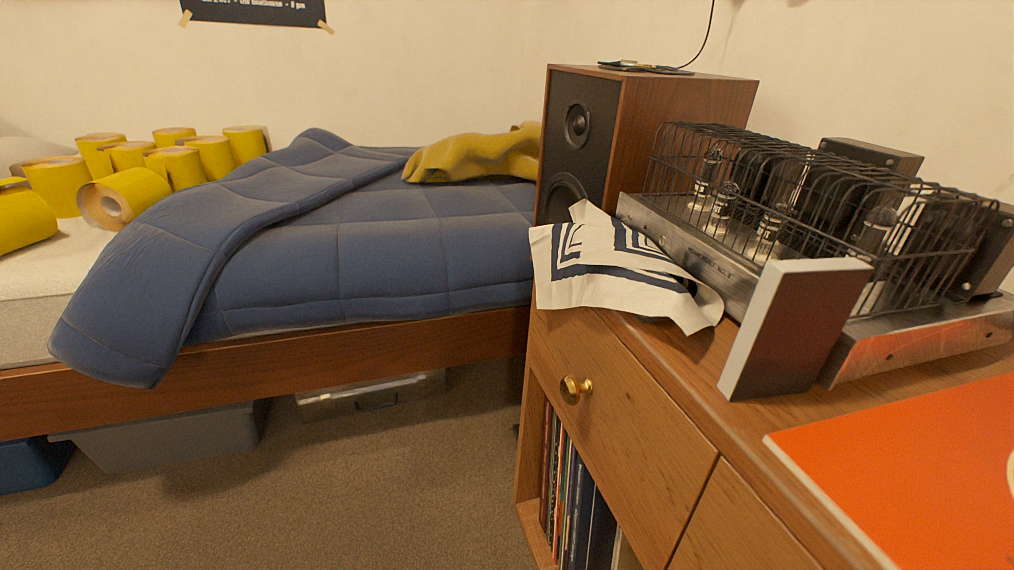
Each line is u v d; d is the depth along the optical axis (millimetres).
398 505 991
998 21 442
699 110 617
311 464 1071
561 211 779
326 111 1565
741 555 297
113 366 696
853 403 323
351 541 915
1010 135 445
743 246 437
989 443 285
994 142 458
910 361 344
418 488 1031
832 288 277
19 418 798
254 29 1383
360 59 1518
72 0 1216
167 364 732
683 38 872
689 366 351
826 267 272
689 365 352
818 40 622
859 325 319
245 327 819
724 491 306
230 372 890
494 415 1243
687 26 858
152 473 1023
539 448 805
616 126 578
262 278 800
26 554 848
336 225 947
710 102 619
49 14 1214
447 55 1598
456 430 1189
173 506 956
